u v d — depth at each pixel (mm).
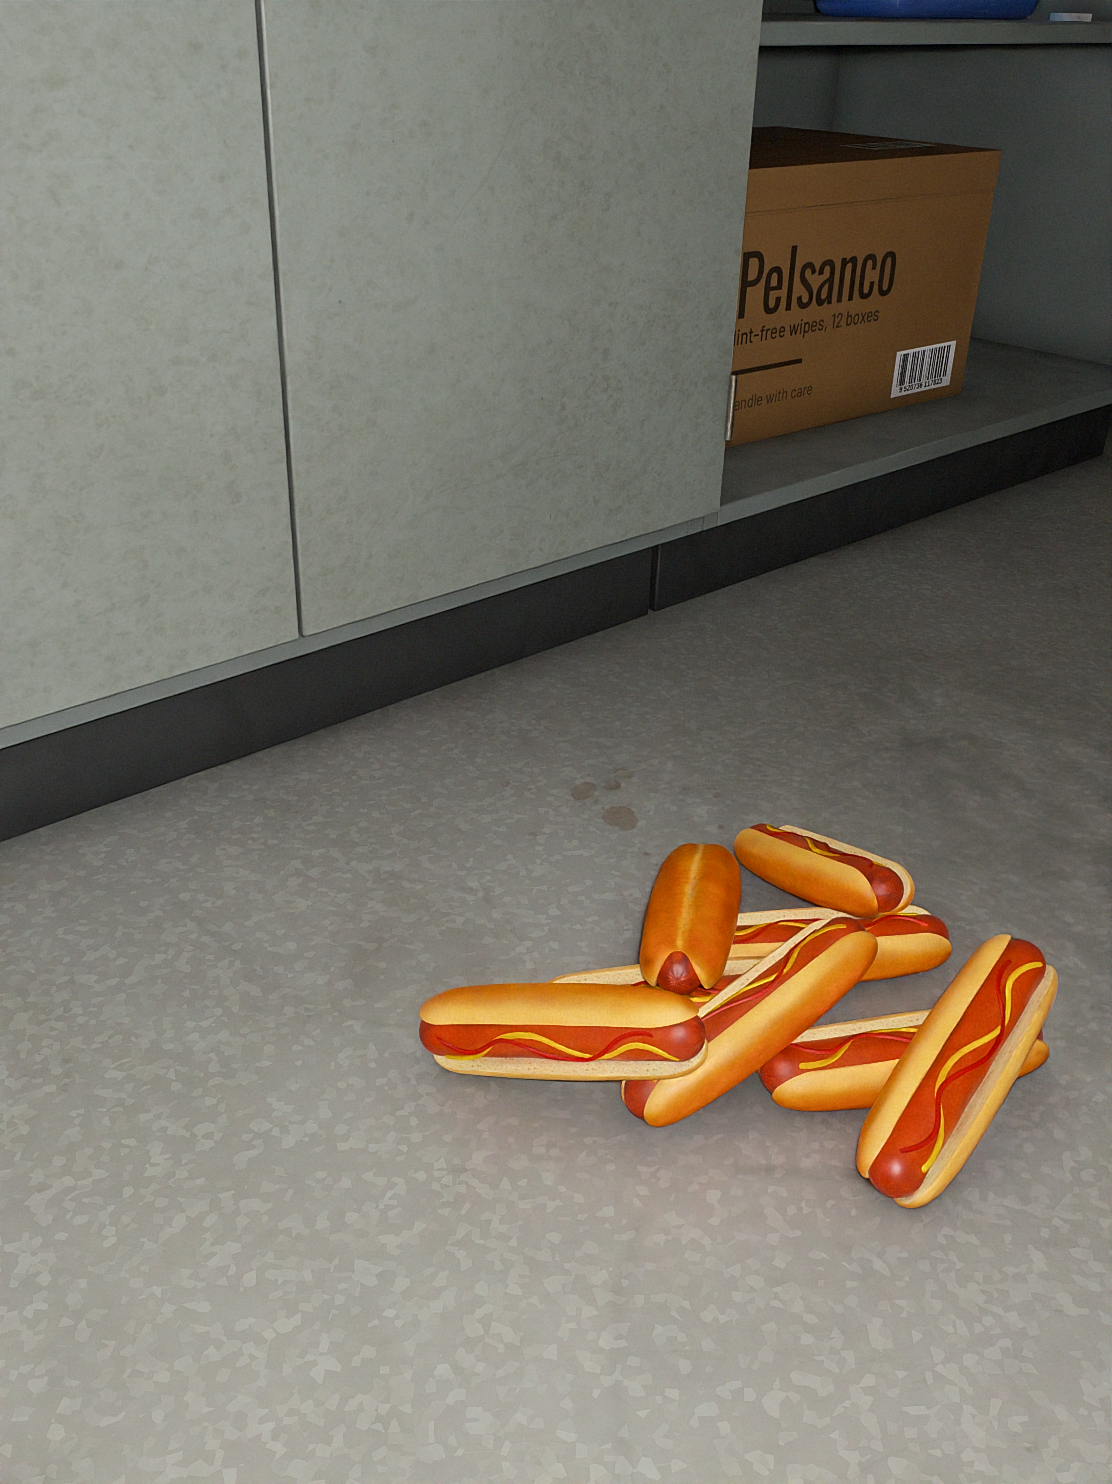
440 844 877
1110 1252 601
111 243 704
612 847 878
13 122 652
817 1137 658
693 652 1142
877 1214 617
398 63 773
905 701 1070
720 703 1061
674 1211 616
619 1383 539
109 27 664
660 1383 540
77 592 763
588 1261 591
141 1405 527
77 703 789
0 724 762
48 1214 608
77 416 726
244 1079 685
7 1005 731
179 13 684
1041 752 1001
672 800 931
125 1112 663
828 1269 590
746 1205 620
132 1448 511
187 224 727
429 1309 568
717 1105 676
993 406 1436
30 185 667
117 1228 602
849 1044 671
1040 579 1303
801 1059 663
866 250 1298
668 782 952
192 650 827
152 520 777
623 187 916
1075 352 1639
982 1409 532
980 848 886
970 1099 637
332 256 791
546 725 1023
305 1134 653
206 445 782
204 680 864
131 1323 559
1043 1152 652
